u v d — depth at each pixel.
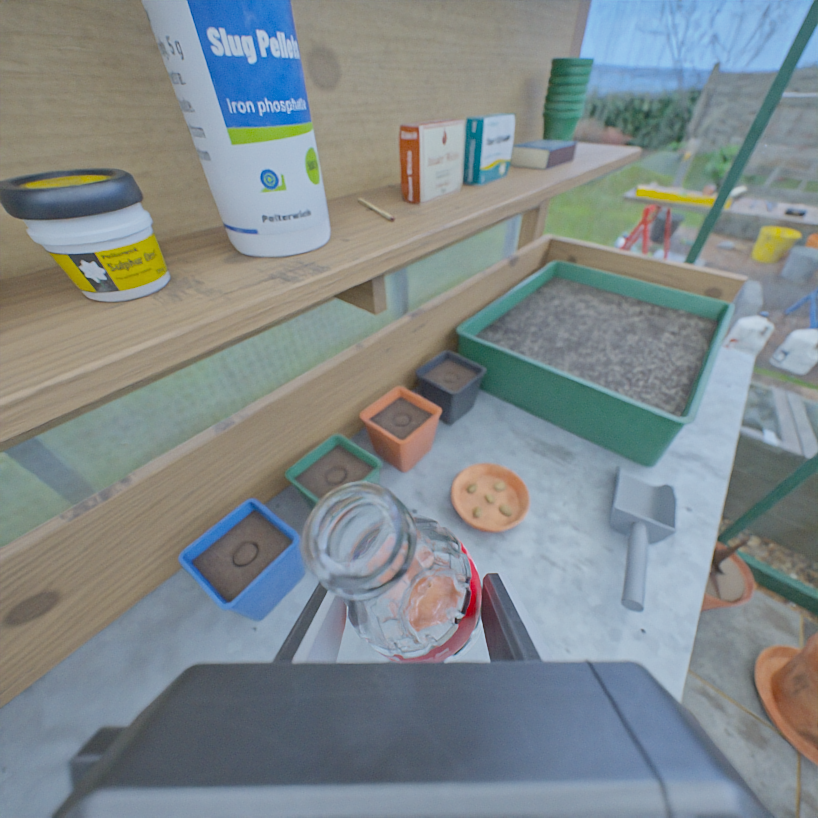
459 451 0.603
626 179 6.522
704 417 0.666
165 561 0.431
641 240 4.042
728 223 4.082
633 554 0.427
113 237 0.197
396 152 0.462
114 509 0.357
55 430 1.843
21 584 0.321
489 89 0.546
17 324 0.202
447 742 0.055
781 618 1.208
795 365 2.212
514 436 0.629
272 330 2.581
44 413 0.168
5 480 1.603
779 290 3.090
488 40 0.502
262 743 0.054
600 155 0.657
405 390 0.577
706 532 0.497
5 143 0.226
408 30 0.403
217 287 0.238
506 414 0.670
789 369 2.242
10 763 0.327
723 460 0.591
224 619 0.415
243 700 0.061
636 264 0.845
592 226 4.430
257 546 0.402
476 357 0.677
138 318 0.207
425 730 0.057
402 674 0.067
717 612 1.221
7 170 0.231
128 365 0.186
